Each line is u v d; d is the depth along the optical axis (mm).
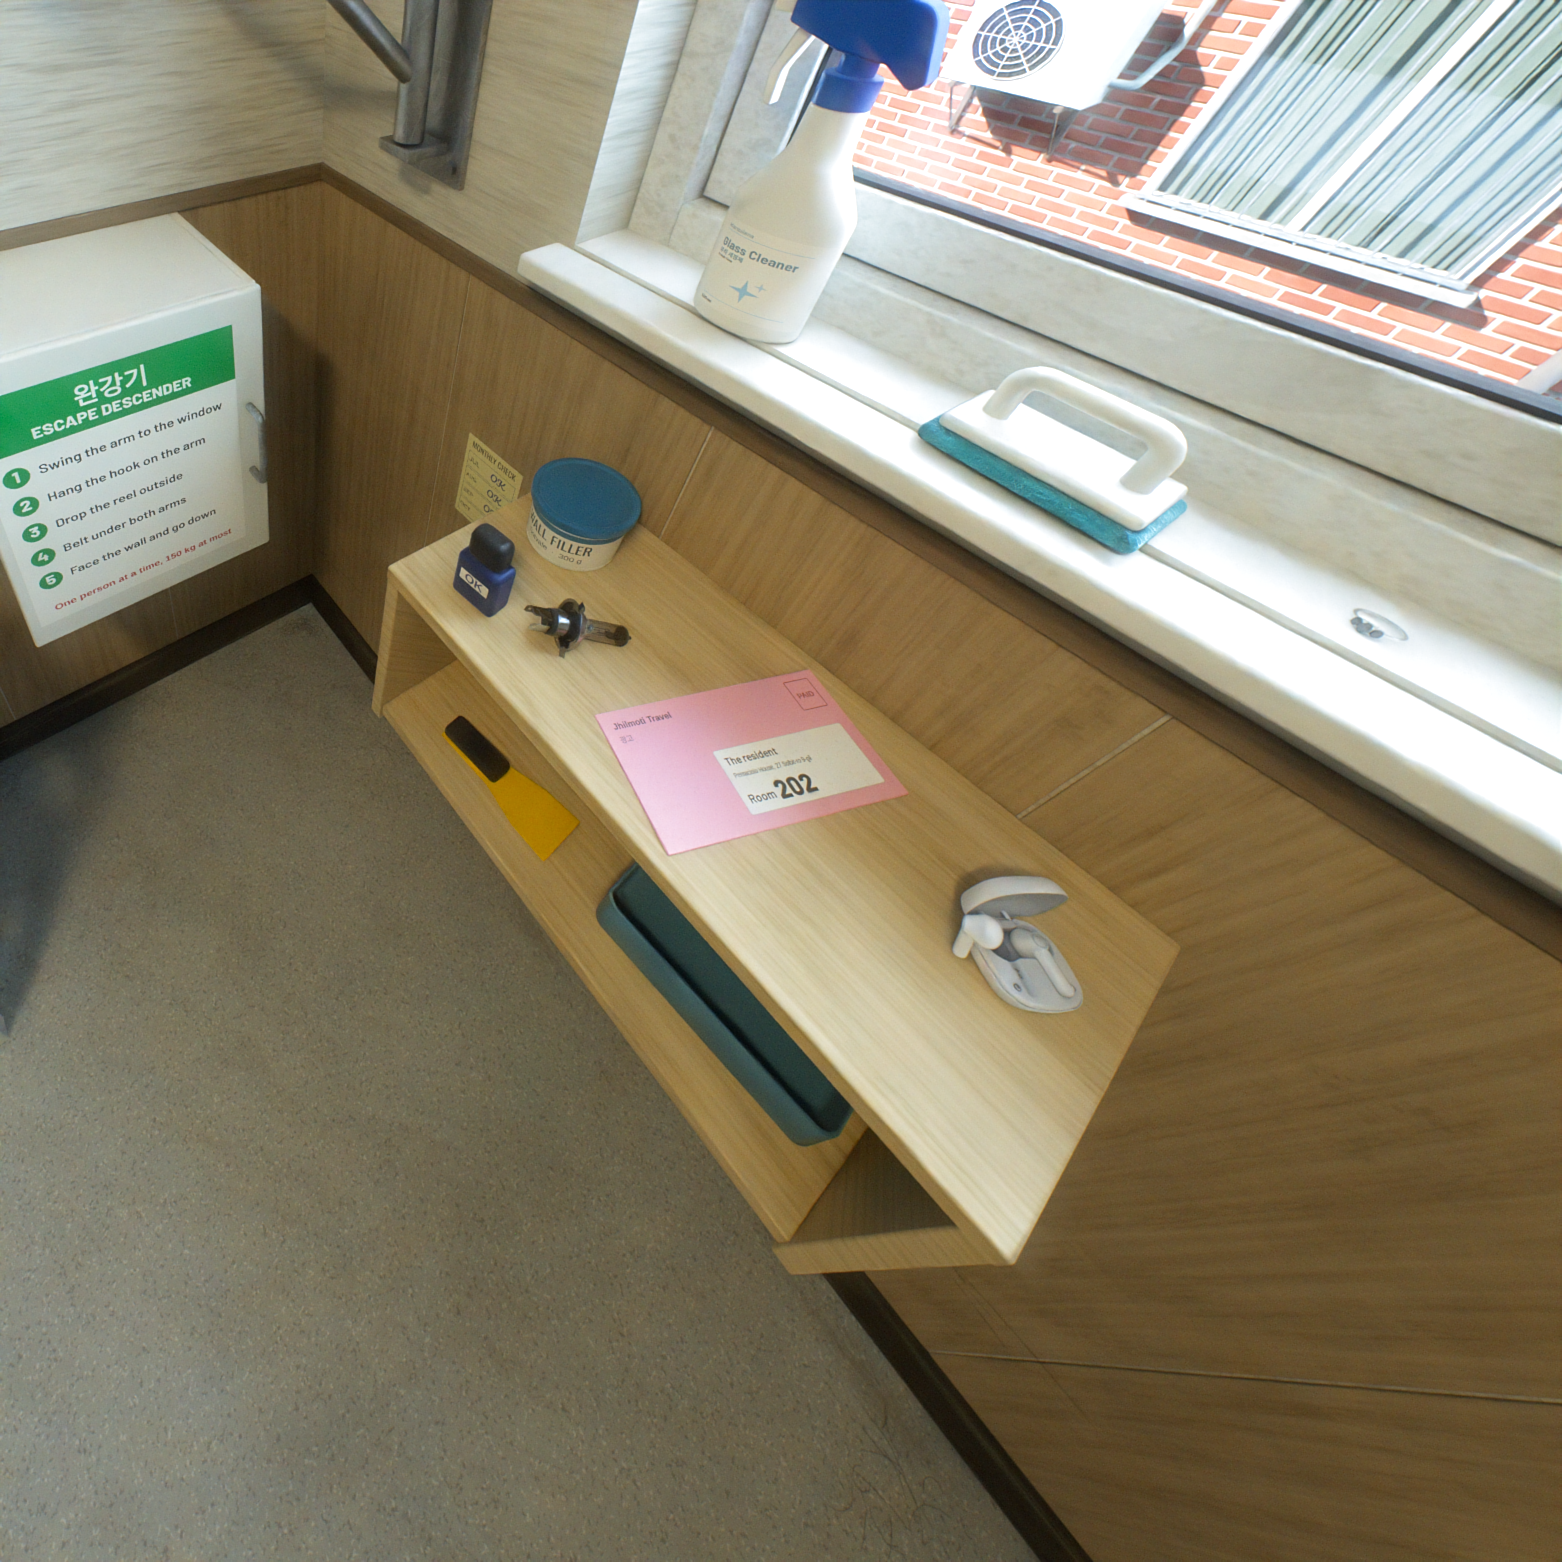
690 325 577
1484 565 360
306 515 1398
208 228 934
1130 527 397
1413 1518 456
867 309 550
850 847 494
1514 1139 366
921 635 527
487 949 1106
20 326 693
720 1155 541
